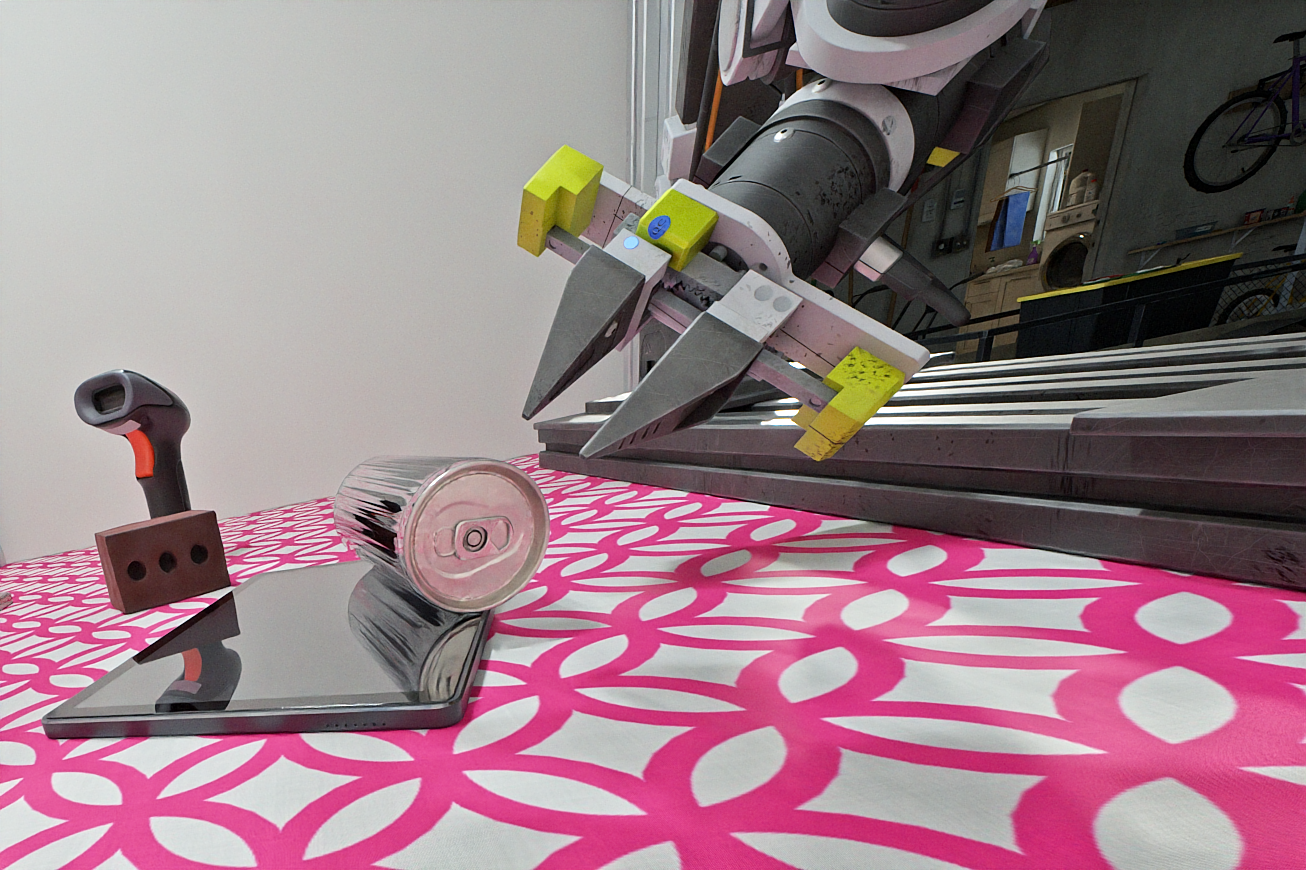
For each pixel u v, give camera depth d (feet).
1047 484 0.801
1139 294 9.555
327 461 2.926
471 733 0.675
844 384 0.877
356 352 2.760
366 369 2.781
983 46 0.777
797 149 0.867
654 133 2.329
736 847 0.449
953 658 0.615
